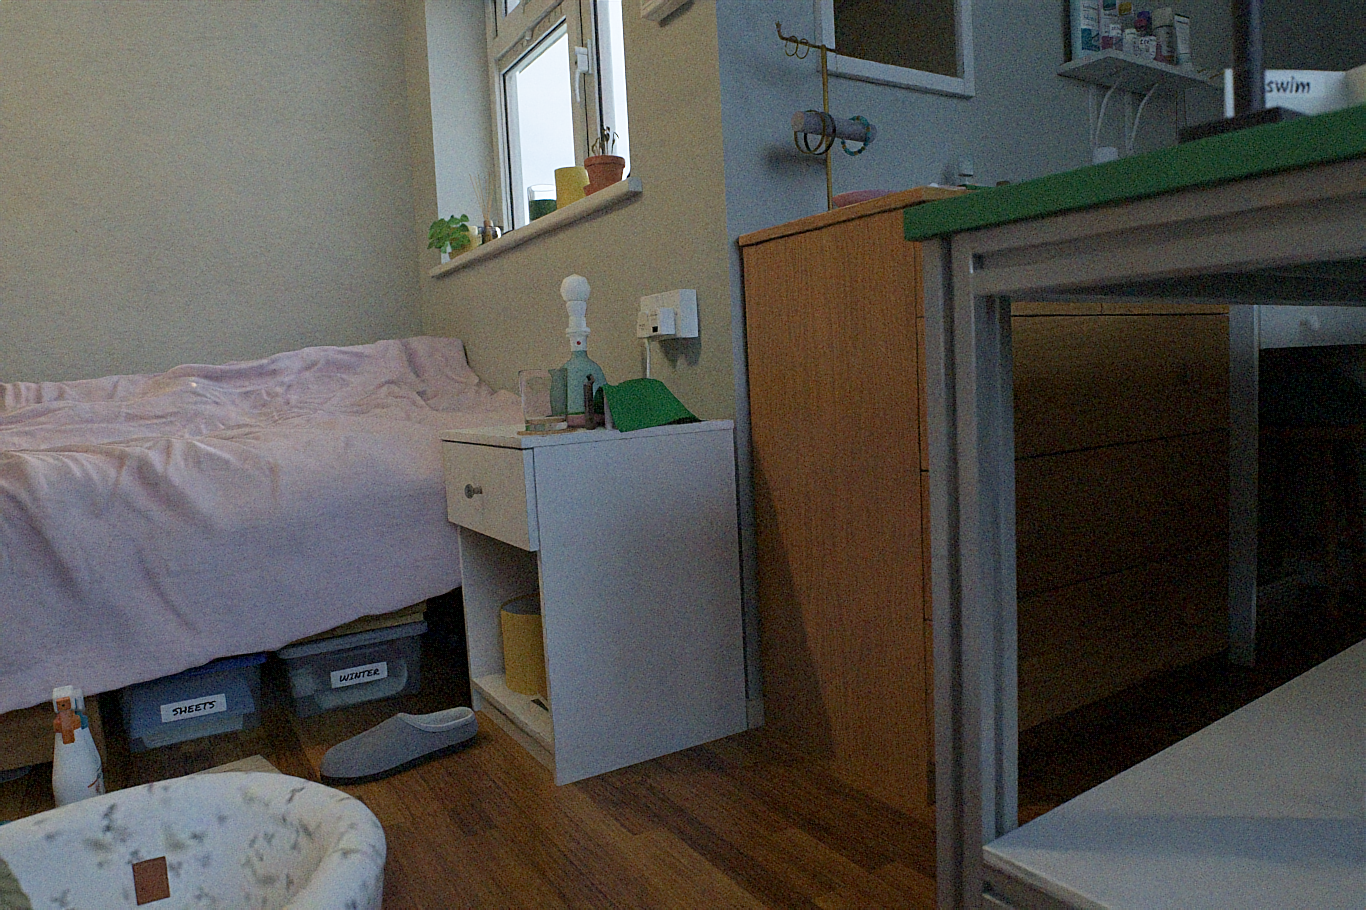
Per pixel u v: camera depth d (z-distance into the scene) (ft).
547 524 4.485
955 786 2.445
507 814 4.311
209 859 2.825
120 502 4.870
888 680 4.299
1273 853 2.216
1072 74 6.414
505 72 9.482
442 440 5.864
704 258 5.215
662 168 5.519
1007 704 2.394
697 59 5.084
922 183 5.753
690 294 5.303
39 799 4.644
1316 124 1.532
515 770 4.809
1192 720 4.928
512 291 7.838
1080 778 4.339
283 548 5.185
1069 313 4.410
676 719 4.940
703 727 5.036
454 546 5.668
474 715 5.191
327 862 2.366
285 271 9.528
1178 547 5.033
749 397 5.131
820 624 4.706
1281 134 1.582
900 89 5.617
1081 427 4.504
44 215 8.367
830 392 4.470
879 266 4.097
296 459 5.423
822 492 4.595
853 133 4.869
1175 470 4.976
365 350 8.372
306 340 9.677
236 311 9.300
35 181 8.311
